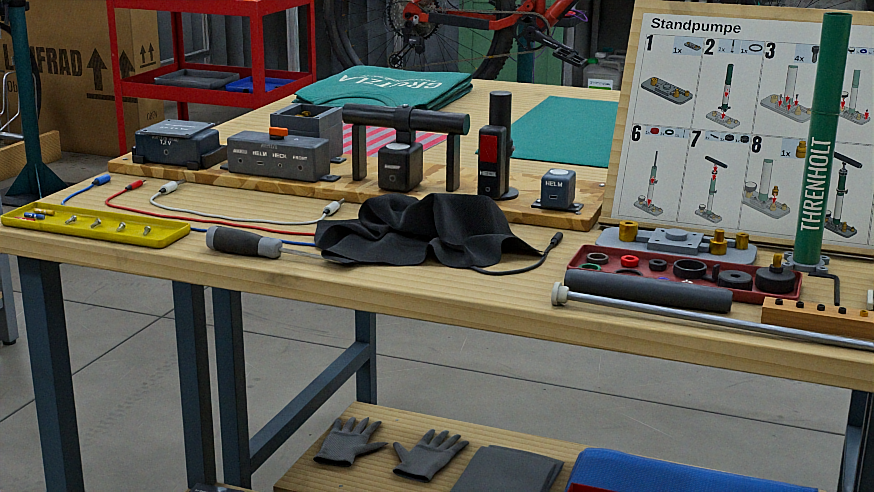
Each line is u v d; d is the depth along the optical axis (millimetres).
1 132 5058
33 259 1555
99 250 1456
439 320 1306
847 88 1460
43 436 1659
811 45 1483
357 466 2351
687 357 1209
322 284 1348
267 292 1381
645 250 1414
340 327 3323
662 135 1526
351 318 3386
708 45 1527
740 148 1490
